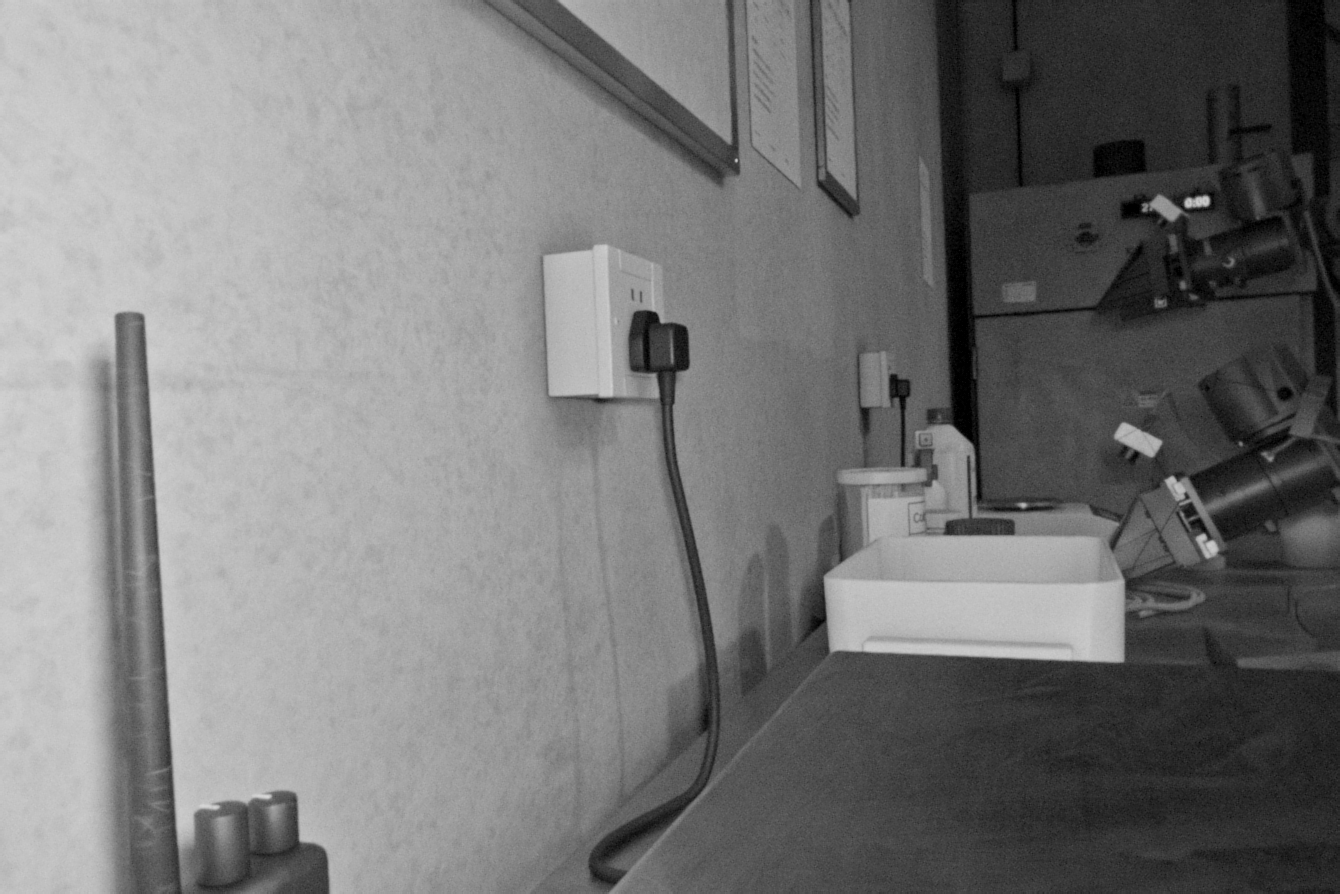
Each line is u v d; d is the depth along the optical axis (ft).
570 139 2.020
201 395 1.120
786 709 1.226
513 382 1.772
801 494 3.768
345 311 1.354
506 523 1.733
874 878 0.764
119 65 1.034
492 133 1.733
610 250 1.842
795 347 3.758
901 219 6.680
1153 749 1.028
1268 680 1.269
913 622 2.013
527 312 1.829
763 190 3.403
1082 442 9.107
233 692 1.148
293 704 1.238
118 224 1.027
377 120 1.434
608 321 1.830
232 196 1.172
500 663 1.699
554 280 1.874
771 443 3.389
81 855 0.964
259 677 1.187
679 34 2.517
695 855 0.818
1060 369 9.158
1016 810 0.884
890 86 6.401
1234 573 4.276
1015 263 9.291
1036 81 11.675
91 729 0.979
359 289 1.384
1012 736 1.088
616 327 1.856
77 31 0.990
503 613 1.714
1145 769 0.972
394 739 1.422
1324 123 10.251
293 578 1.245
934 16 9.324
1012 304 9.309
